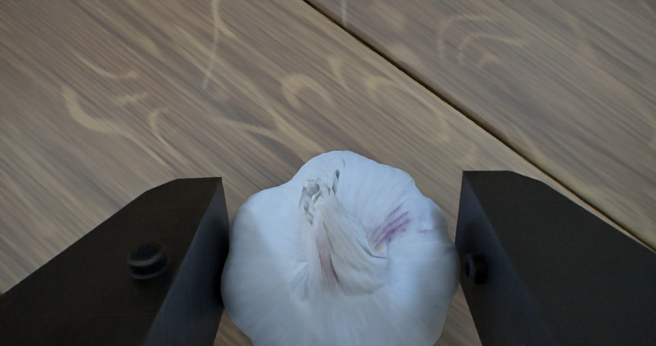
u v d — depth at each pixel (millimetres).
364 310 77
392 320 78
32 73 129
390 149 128
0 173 121
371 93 132
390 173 93
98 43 132
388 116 131
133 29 134
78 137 125
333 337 77
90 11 135
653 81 138
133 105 128
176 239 78
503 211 82
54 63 130
